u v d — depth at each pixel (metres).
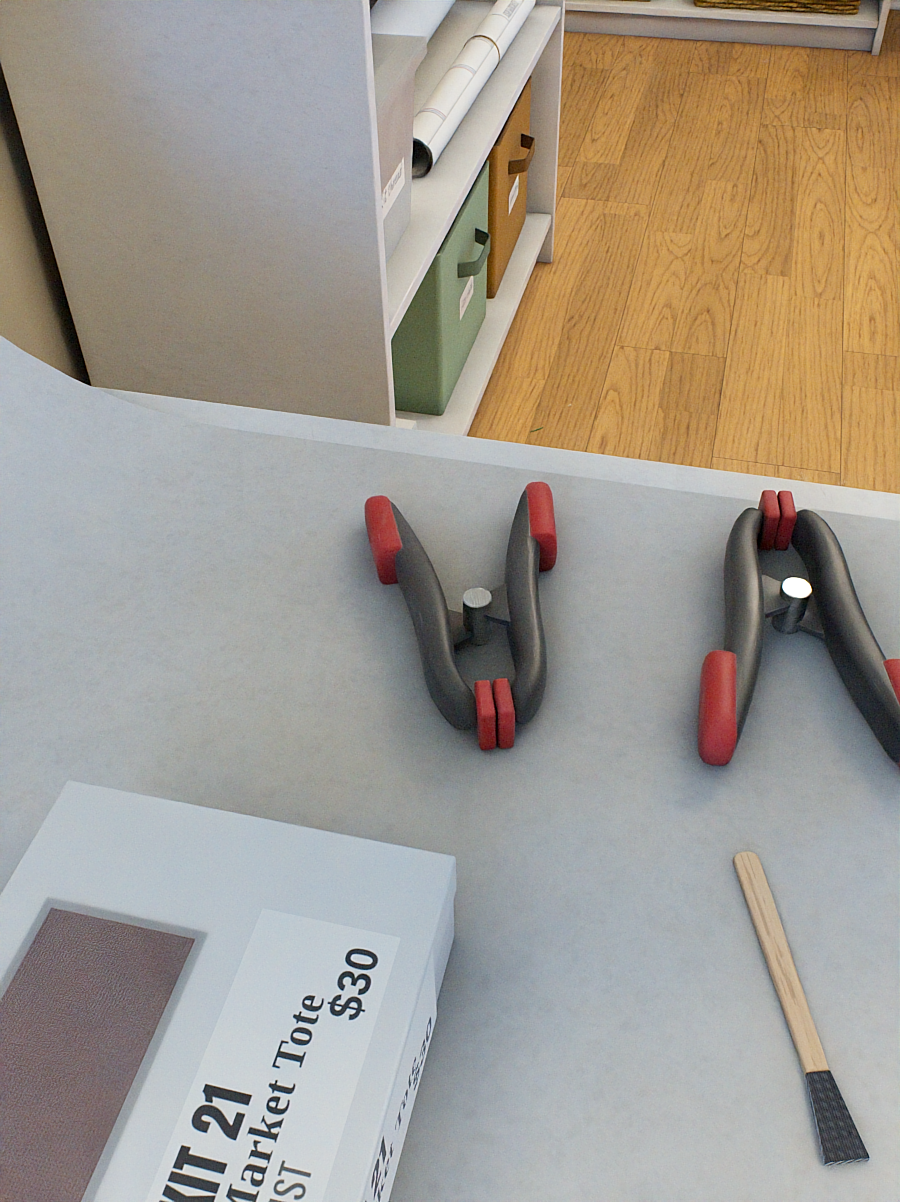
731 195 2.409
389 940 0.361
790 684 0.499
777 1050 0.385
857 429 1.824
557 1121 0.370
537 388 1.924
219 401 1.295
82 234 1.186
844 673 0.493
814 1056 0.381
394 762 0.474
